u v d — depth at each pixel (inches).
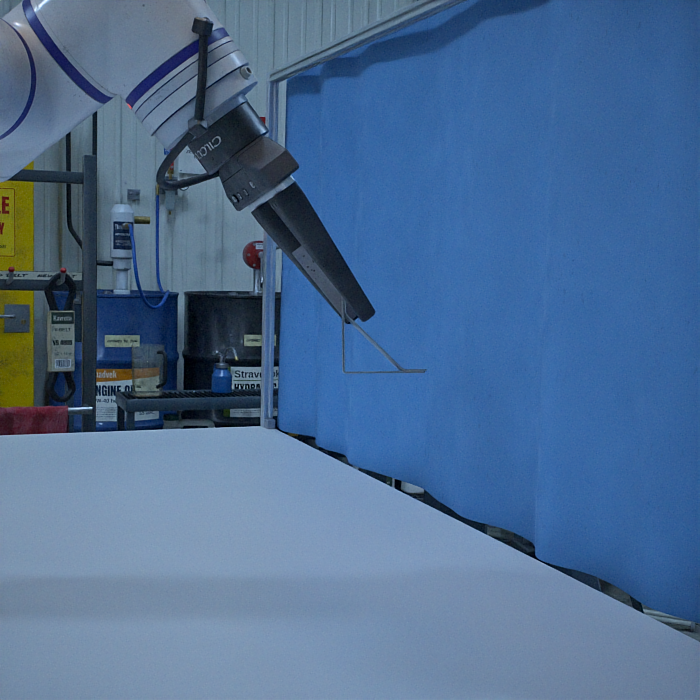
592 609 43.68
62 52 34.05
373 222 69.86
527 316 53.73
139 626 40.46
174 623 40.86
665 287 43.05
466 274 58.51
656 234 43.82
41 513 57.29
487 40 56.03
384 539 53.62
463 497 58.63
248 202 36.82
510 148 54.63
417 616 42.29
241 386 199.14
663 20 43.48
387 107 68.12
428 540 53.63
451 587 46.10
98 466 69.97
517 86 53.96
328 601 43.85
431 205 63.78
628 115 45.92
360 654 38.13
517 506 55.19
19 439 79.14
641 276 45.10
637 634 40.90
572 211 48.50
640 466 44.92
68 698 33.88
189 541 52.41
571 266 48.62
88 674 35.81
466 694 34.89
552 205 49.96
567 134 48.68
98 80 34.86
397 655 38.13
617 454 46.79
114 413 191.07
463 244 59.05
